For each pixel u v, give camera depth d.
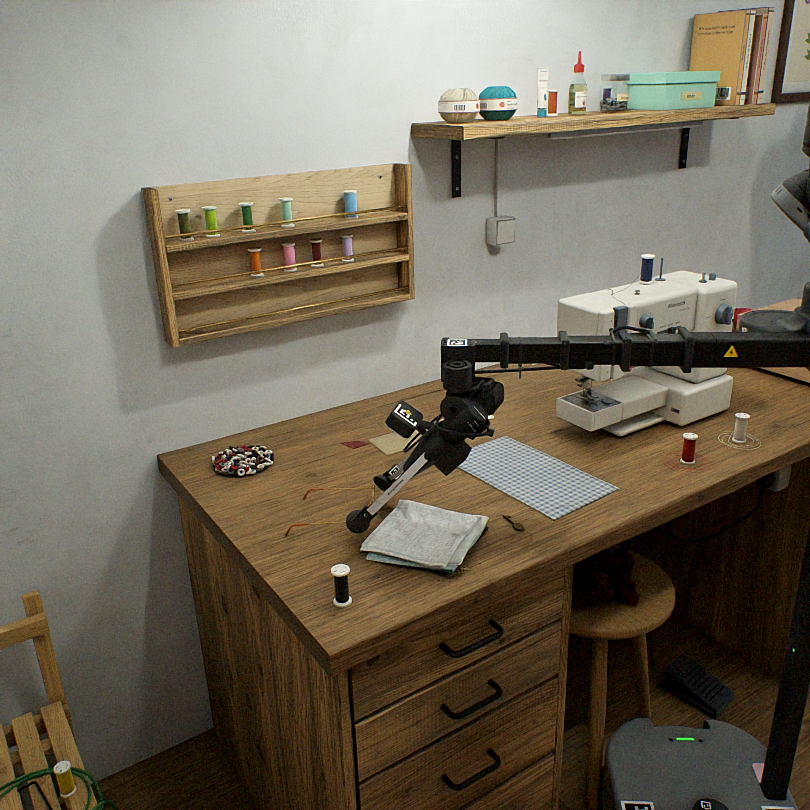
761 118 2.386
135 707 1.789
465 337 2.000
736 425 1.598
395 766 1.240
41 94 1.323
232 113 1.508
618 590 1.645
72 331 1.466
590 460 1.550
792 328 1.258
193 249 1.535
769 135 2.432
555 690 1.418
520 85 1.859
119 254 1.471
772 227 2.586
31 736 1.483
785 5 2.280
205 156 1.504
